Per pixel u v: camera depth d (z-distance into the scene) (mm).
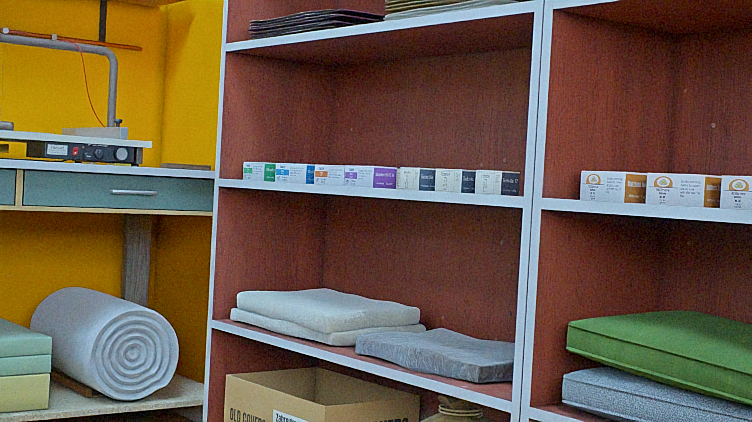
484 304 2569
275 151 2984
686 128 2126
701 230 2092
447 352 2235
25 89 3658
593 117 2016
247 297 2828
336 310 2586
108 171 2998
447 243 2680
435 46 2537
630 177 1871
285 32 2706
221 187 2887
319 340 2560
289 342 2584
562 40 1954
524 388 1963
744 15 1892
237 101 2902
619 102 2059
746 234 2013
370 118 2946
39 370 3032
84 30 3773
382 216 2892
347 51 2728
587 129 2008
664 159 2151
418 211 2773
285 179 2727
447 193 2145
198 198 3207
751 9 1830
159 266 3958
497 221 2541
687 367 1719
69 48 3173
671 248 2147
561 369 2000
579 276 2016
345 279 3018
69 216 3776
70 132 3323
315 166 2646
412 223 2791
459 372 2178
